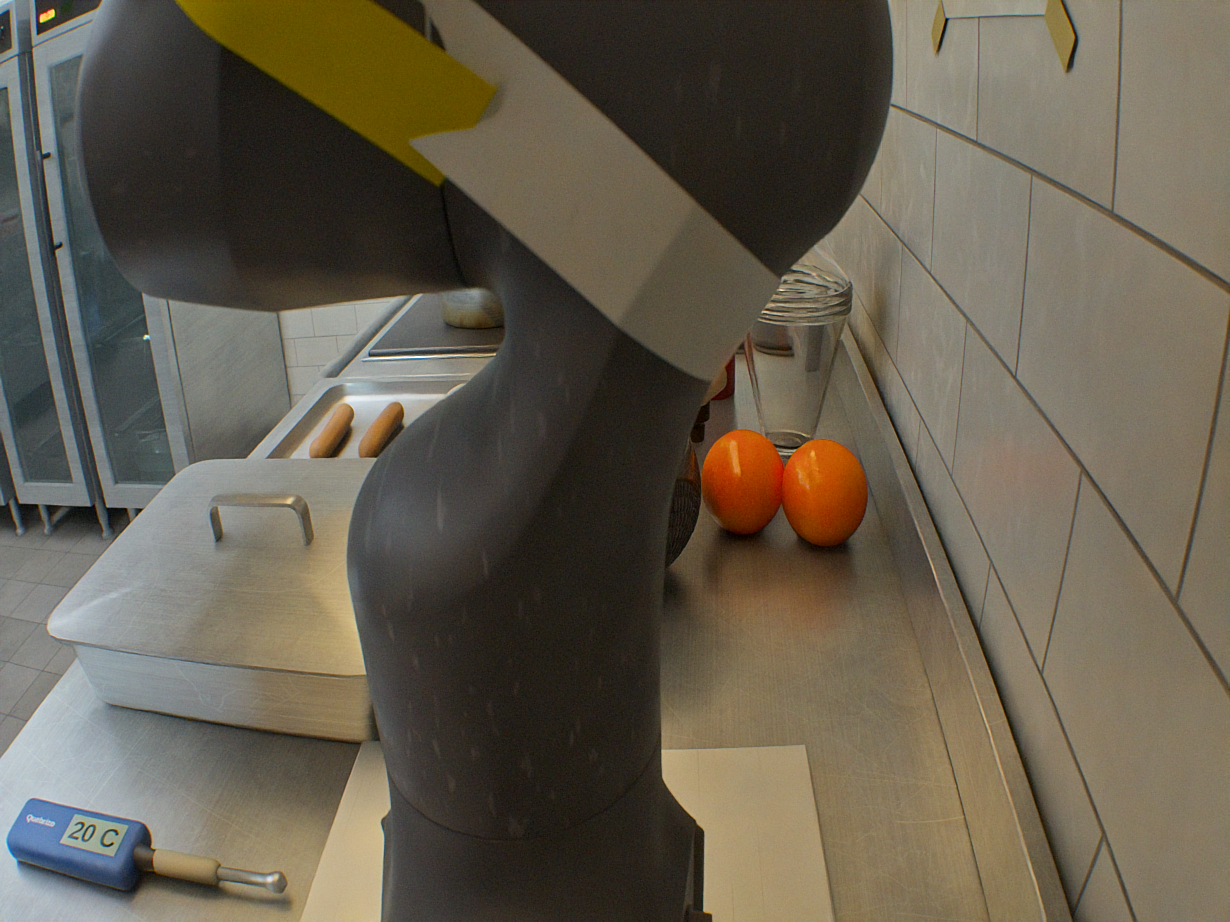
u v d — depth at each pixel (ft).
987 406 1.581
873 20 0.605
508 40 0.564
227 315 8.741
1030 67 1.229
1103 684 1.015
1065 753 1.130
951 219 1.792
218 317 8.546
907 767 1.584
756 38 0.580
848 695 1.785
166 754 1.668
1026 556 1.354
